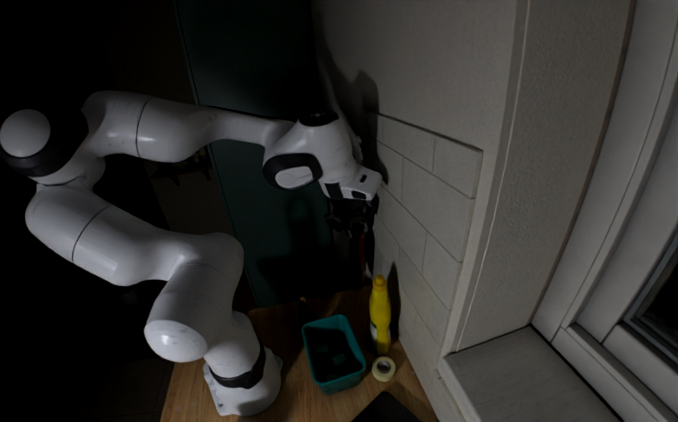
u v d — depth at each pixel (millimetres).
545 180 297
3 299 2152
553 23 210
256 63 1144
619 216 283
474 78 273
